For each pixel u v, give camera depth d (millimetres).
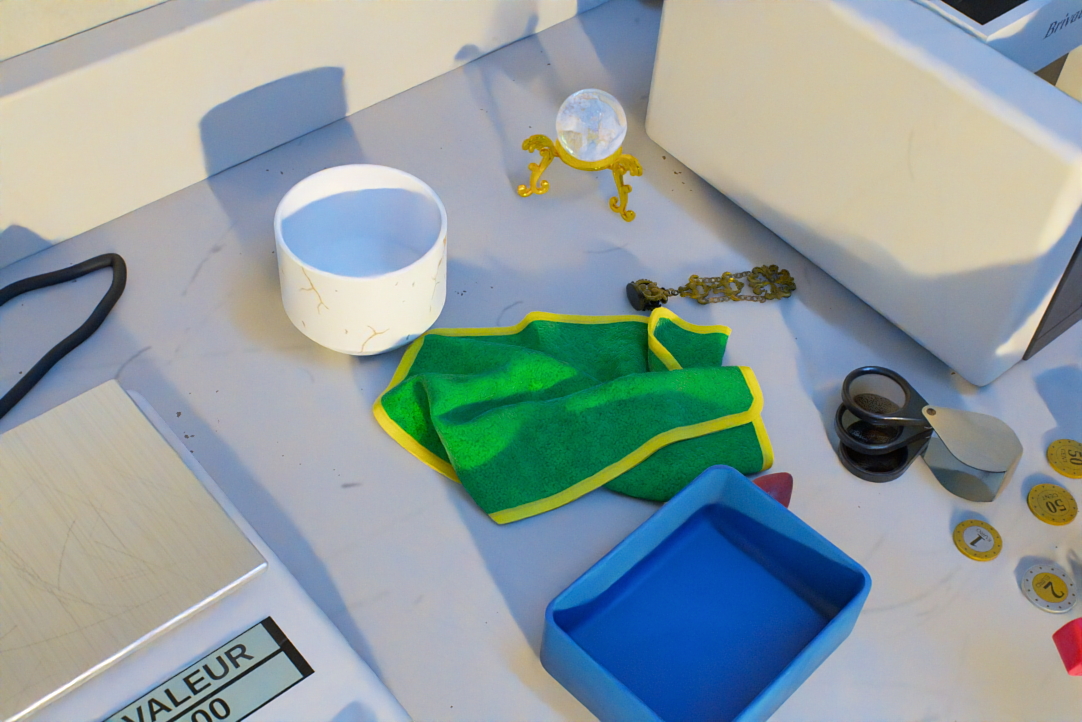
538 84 856
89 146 704
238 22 720
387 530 625
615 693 541
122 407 588
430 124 822
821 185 718
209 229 748
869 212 700
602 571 579
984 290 663
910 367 717
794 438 679
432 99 838
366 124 817
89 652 510
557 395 671
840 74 671
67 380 670
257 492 634
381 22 790
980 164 630
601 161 764
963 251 662
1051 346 735
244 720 510
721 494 626
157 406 663
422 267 650
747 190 766
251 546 546
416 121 823
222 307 710
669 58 765
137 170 735
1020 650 607
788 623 604
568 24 901
